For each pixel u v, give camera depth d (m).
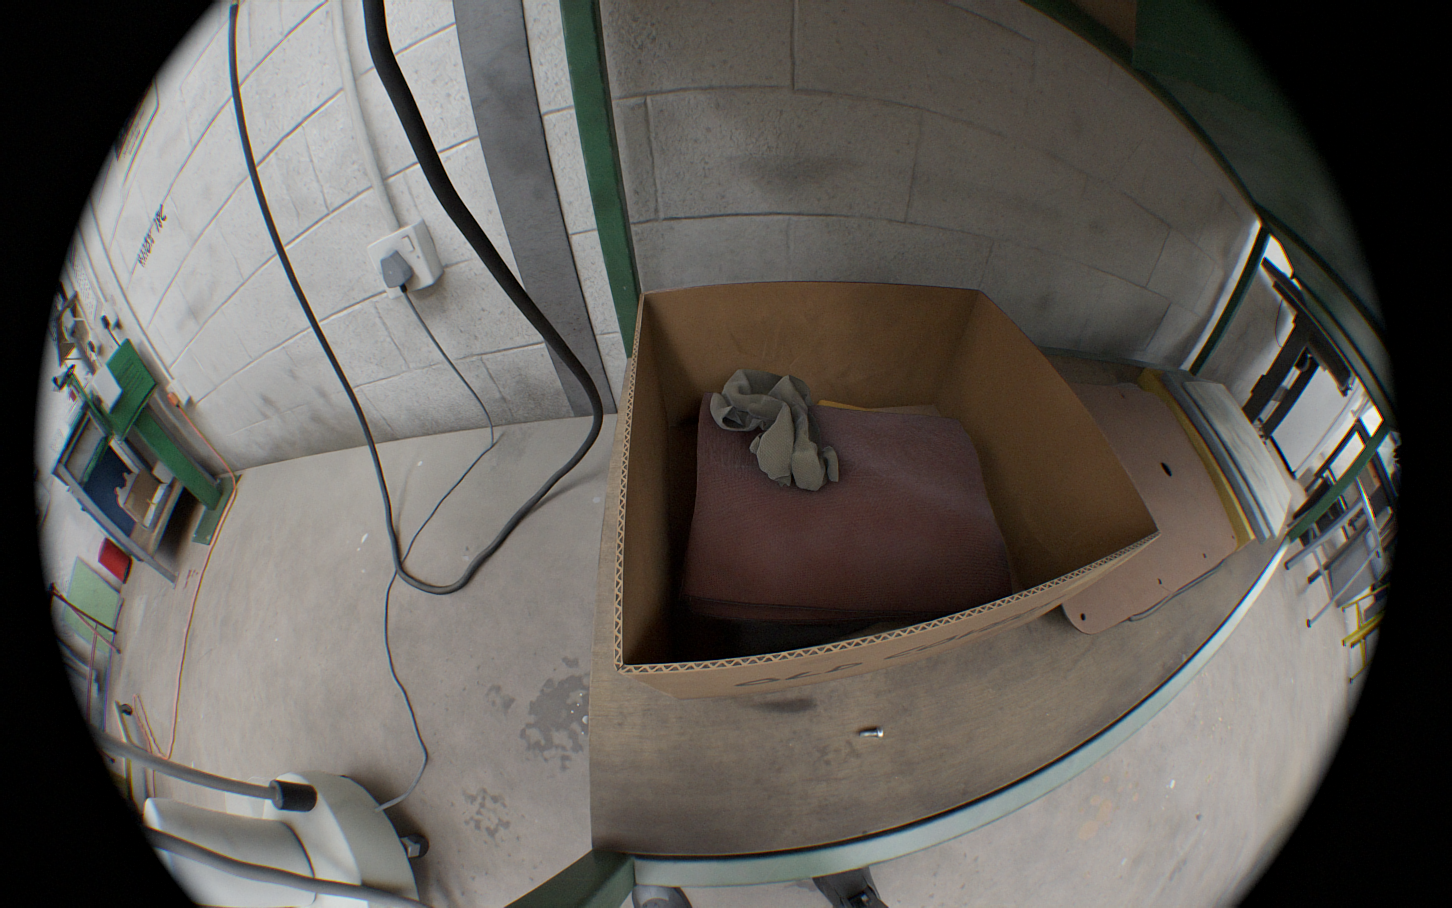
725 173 0.459
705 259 0.573
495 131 0.354
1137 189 0.334
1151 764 0.244
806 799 0.248
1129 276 0.502
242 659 0.392
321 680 0.429
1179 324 0.563
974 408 0.424
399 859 0.214
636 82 0.339
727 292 0.369
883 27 0.260
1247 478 0.273
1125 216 0.394
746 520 0.321
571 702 0.473
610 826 0.235
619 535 0.198
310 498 0.718
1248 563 0.248
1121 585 0.290
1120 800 0.233
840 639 0.335
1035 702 0.265
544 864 0.309
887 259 0.570
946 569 0.285
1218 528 0.289
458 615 0.550
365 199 0.367
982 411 0.408
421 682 0.468
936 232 0.521
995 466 0.393
